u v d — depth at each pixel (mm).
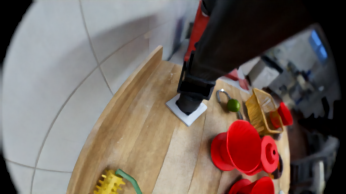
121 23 136
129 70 244
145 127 249
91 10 67
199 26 402
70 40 66
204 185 188
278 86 1684
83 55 98
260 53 54
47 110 64
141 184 177
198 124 271
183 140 244
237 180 194
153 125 255
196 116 273
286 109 267
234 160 193
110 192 128
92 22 82
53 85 67
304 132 1548
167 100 300
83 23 69
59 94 80
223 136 235
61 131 92
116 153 204
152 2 175
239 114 297
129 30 168
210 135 258
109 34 126
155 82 333
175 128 258
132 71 261
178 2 319
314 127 85
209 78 161
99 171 173
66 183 91
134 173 188
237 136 212
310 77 974
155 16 229
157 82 334
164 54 483
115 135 226
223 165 196
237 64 87
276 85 1704
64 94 88
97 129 160
